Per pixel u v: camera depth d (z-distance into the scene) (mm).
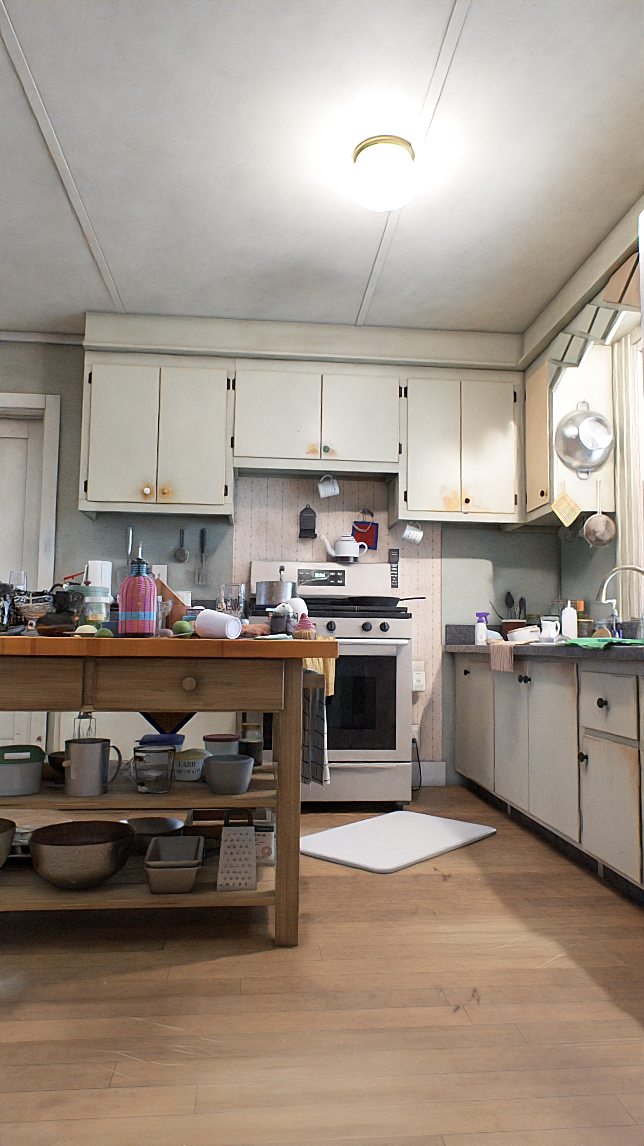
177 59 2167
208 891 1959
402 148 2510
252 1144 1153
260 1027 1504
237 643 1922
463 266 3329
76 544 4049
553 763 2755
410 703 3462
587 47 2105
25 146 2557
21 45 2123
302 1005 1598
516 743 3148
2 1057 1385
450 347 4001
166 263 3335
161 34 2078
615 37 2070
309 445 3883
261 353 3843
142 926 2031
